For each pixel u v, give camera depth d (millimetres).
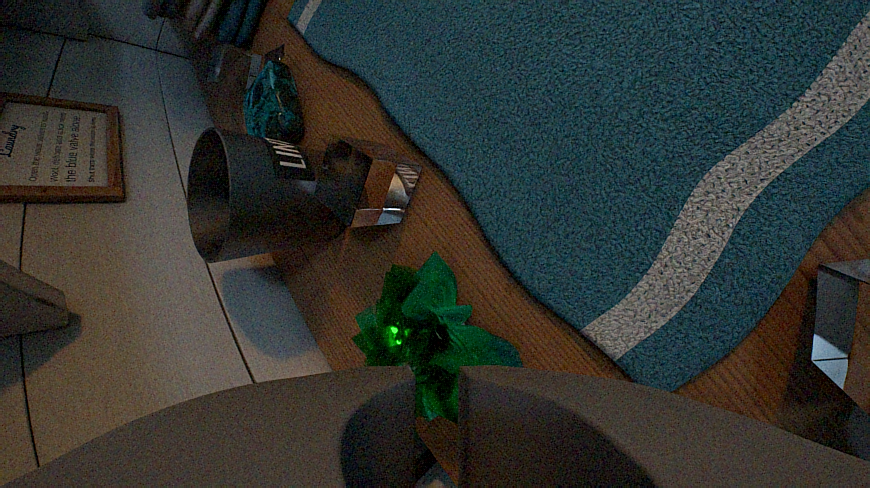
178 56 676
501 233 222
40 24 375
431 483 313
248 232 227
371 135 304
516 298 223
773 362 132
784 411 125
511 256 218
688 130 156
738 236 142
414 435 55
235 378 280
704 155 152
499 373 60
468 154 237
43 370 168
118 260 279
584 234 192
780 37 123
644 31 166
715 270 149
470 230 244
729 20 138
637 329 172
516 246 216
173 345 263
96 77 428
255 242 240
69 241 250
